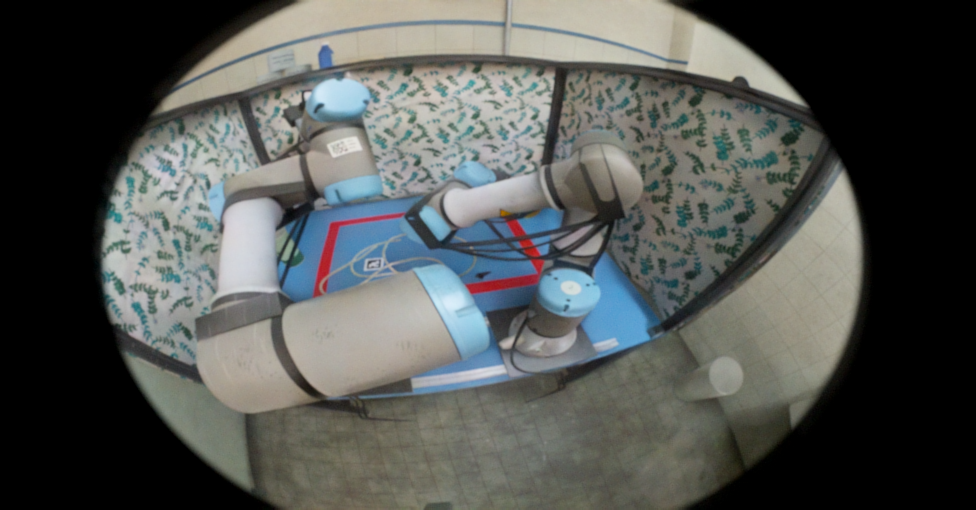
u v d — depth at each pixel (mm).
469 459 834
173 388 428
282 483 560
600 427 938
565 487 692
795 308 600
